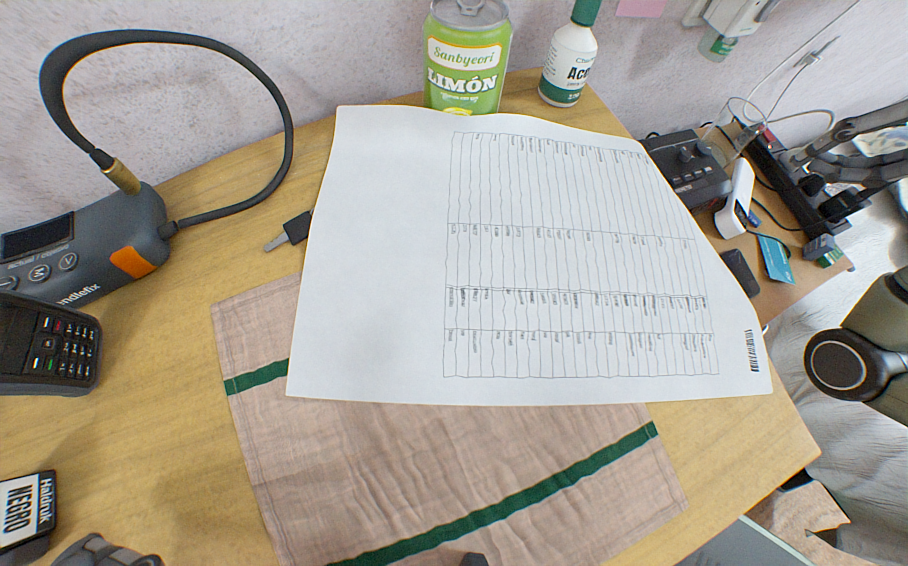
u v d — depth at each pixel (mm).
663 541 213
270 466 222
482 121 300
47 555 192
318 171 310
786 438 240
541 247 289
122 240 231
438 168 314
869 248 684
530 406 246
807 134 982
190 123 283
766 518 866
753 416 246
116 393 231
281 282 270
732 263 471
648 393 251
